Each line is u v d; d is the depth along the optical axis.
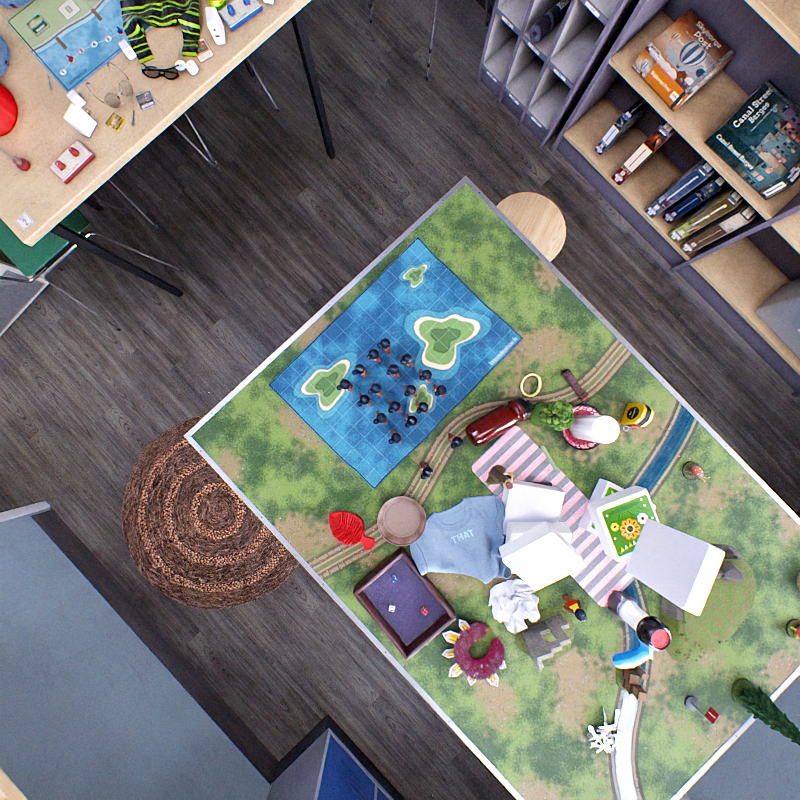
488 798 1.712
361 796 1.494
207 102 1.854
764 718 0.800
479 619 0.871
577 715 0.862
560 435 0.891
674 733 0.862
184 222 1.826
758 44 1.240
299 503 0.880
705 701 0.865
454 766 1.718
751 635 0.873
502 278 0.908
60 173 1.050
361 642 1.740
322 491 0.882
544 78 1.616
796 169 1.248
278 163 1.842
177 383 1.790
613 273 1.828
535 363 0.899
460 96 1.864
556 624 0.839
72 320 1.801
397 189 1.840
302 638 1.740
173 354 1.796
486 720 0.860
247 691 1.727
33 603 1.419
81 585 1.610
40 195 1.063
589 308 0.904
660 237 1.761
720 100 1.349
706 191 1.479
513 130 1.858
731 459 0.891
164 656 1.663
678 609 0.843
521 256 0.910
